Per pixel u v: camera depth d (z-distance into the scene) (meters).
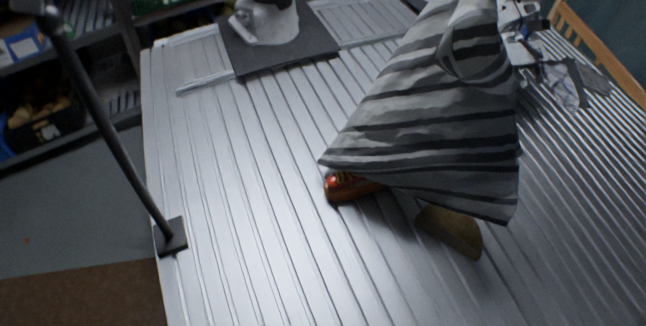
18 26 1.251
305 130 0.726
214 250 0.569
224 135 0.709
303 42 0.868
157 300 0.794
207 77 0.784
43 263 1.238
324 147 0.718
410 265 0.574
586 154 0.748
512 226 0.618
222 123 0.743
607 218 0.639
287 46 0.854
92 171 1.532
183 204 0.612
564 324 0.507
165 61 0.868
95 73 1.743
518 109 0.819
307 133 0.722
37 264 1.232
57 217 1.371
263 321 0.503
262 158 0.678
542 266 0.571
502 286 0.548
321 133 0.725
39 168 1.521
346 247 0.581
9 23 1.269
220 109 0.768
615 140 0.791
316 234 0.591
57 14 0.241
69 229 1.343
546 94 0.872
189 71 0.826
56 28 0.244
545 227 0.620
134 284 0.810
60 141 1.471
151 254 1.319
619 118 0.855
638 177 0.718
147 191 0.459
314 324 0.516
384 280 0.550
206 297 0.528
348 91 0.808
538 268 0.568
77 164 1.551
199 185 0.642
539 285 0.549
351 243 0.598
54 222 1.355
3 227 1.313
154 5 1.268
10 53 1.063
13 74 1.577
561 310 0.522
